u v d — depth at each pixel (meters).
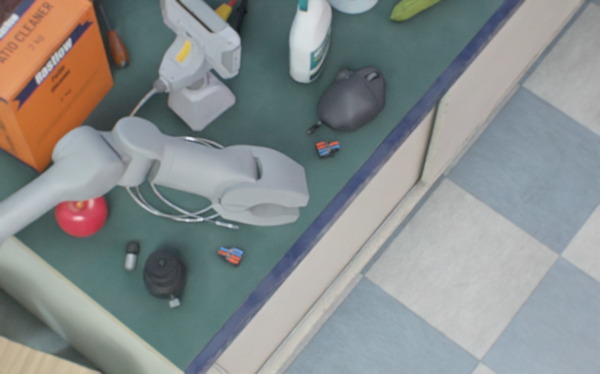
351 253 2.316
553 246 2.458
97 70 1.845
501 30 2.106
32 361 1.808
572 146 2.563
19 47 1.677
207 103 1.852
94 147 1.394
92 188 1.396
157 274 1.689
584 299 2.407
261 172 1.528
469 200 2.503
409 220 2.482
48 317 2.260
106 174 1.393
